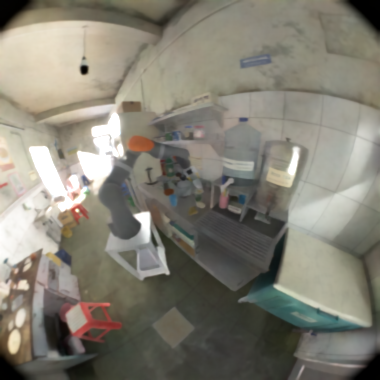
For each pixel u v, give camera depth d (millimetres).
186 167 937
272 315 534
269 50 265
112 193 571
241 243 586
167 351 382
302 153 340
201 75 684
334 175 349
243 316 618
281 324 418
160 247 1307
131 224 742
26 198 732
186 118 1052
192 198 1059
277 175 457
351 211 278
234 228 691
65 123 2490
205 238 756
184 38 504
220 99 712
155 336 502
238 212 800
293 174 402
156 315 694
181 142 950
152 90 1195
